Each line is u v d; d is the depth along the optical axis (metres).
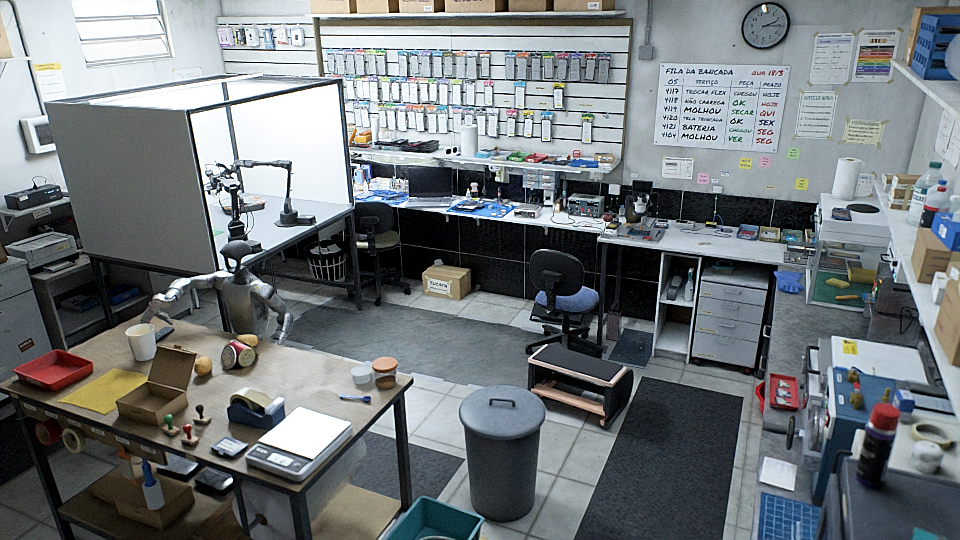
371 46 5.247
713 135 4.411
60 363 2.903
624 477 3.458
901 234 2.731
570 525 3.158
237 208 4.115
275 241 4.335
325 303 5.512
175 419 2.502
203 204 3.648
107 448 3.775
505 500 3.117
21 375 2.757
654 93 4.479
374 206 5.175
